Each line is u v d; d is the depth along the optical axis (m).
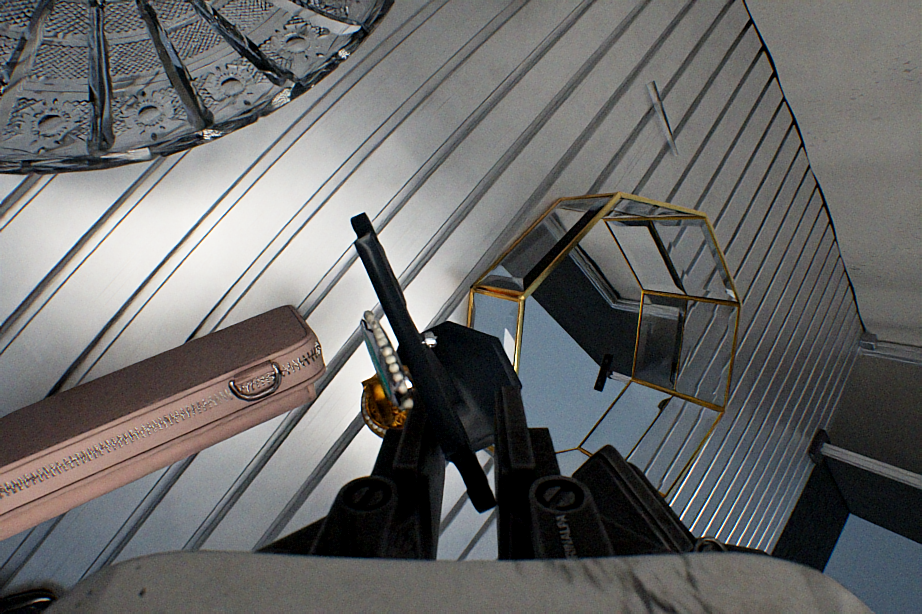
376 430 0.173
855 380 1.143
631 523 0.130
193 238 0.285
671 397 0.531
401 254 0.349
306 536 0.076
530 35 0.382
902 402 1.077
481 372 0.209
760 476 0.710
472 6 0.351
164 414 0.175
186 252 0.284
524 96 0.386
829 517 3.487
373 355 0.105
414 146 0.343
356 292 0.335
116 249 0.254
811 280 0.713
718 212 0.547
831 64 0.532
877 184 0.622
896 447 1.274
